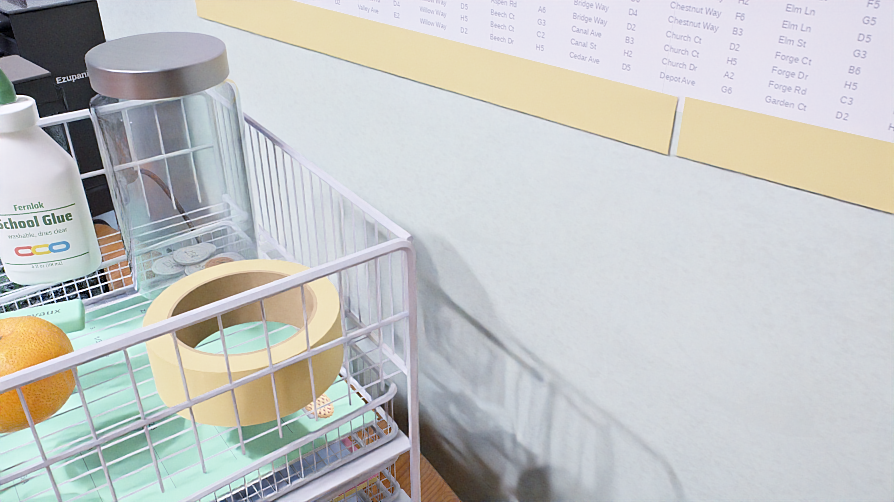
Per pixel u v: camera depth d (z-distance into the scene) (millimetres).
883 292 412
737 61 411
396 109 589
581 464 620
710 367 502
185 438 452
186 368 377
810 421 472
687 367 514
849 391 448
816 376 457
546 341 588
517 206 552
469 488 735
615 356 550
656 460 566
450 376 682
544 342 590
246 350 522
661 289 502
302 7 607
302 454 442
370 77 593
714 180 447
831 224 415
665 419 545
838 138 393
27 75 563
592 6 451
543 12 473
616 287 525
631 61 450
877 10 360
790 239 433
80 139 686
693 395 520
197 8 695
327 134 654
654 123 455
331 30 597
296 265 458
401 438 461
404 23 548
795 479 496
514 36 494
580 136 494
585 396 586
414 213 625
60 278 502
